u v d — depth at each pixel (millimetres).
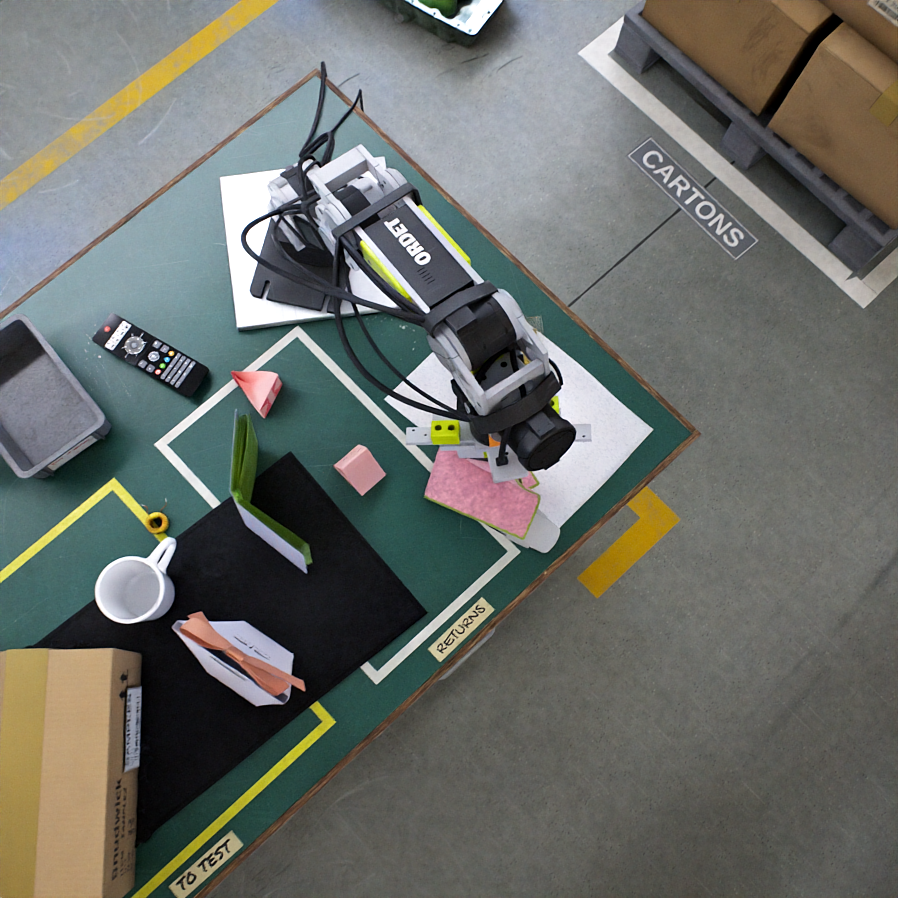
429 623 1315
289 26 2376
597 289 2229
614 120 2328
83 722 1146
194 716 1280
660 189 2288
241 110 2323
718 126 2327
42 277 2221
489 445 1071
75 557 1330
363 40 2370
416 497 1354
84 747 1140
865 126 1953
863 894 1941
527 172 2294
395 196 971
